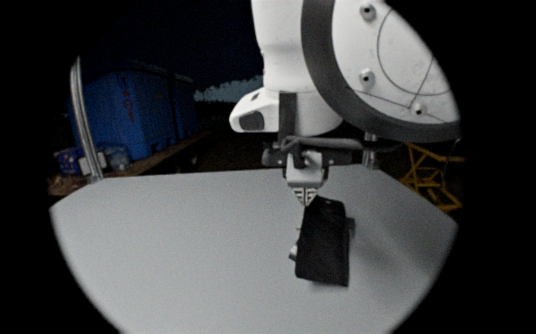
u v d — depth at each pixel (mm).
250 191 605
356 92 66
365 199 501
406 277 258
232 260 337
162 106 2745
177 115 3428
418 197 478
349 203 490
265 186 633
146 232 429
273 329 217
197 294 272
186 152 3384
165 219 481
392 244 332
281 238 384
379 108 64
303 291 266
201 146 5735
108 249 371
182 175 802
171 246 380
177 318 234
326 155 238
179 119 3471
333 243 307
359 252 326
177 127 3480
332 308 235
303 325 218
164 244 387
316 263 274
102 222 475
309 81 156
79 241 392
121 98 2008
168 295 270
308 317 228
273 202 527
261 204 521
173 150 2711
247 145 5386
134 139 2214
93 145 780
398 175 2637
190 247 376
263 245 369
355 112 76
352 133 6144
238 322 229
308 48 77
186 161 3415
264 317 233
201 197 590
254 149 4851
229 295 269
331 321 218
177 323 227
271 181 670
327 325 214
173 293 274
